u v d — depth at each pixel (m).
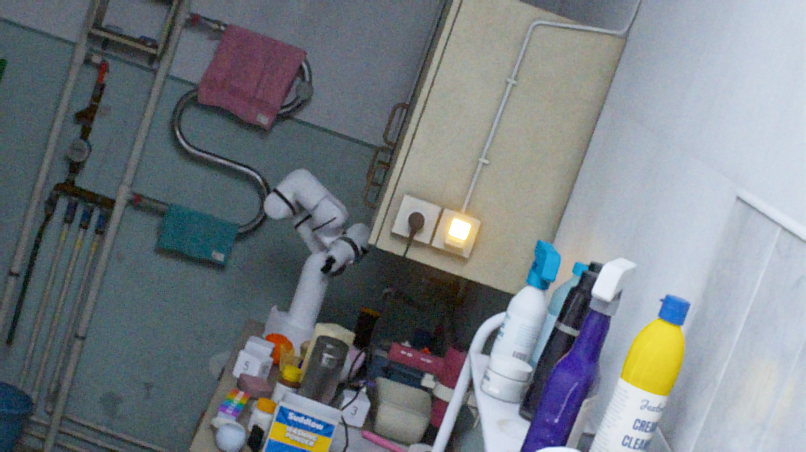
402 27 4.409
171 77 4.432
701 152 2.022
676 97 2.308
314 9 4.398
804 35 1.692
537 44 2.960
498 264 3.040
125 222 4.512
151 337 4.577
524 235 3.029
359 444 3.227
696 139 2.078
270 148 4.472
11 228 4.514
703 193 1.936
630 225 2.335
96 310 4.561
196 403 4.616
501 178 3.008
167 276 4.542
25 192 4.494
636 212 2.323
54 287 4.548
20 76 4.429
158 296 4.554
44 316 4.565
